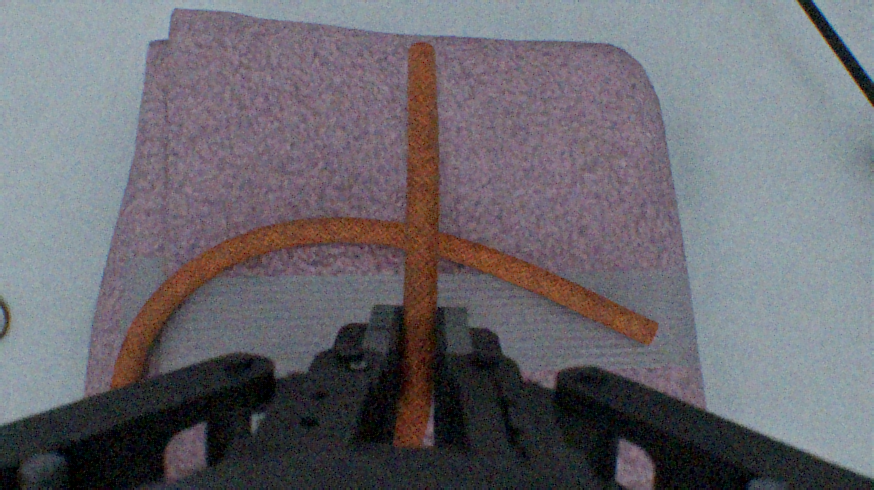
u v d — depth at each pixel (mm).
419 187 167
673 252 238
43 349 252
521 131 239
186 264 214
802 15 307
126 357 207
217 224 224
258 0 286
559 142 239
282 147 231
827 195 290
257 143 230
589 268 231
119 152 269
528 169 237
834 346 277
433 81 188
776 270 282
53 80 272
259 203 226
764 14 305
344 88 237
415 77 187
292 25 242
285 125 232
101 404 105
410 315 163
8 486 87
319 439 86
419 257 163
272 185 228
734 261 281
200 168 227
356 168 233
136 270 220
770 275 281
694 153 289
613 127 242
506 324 227
